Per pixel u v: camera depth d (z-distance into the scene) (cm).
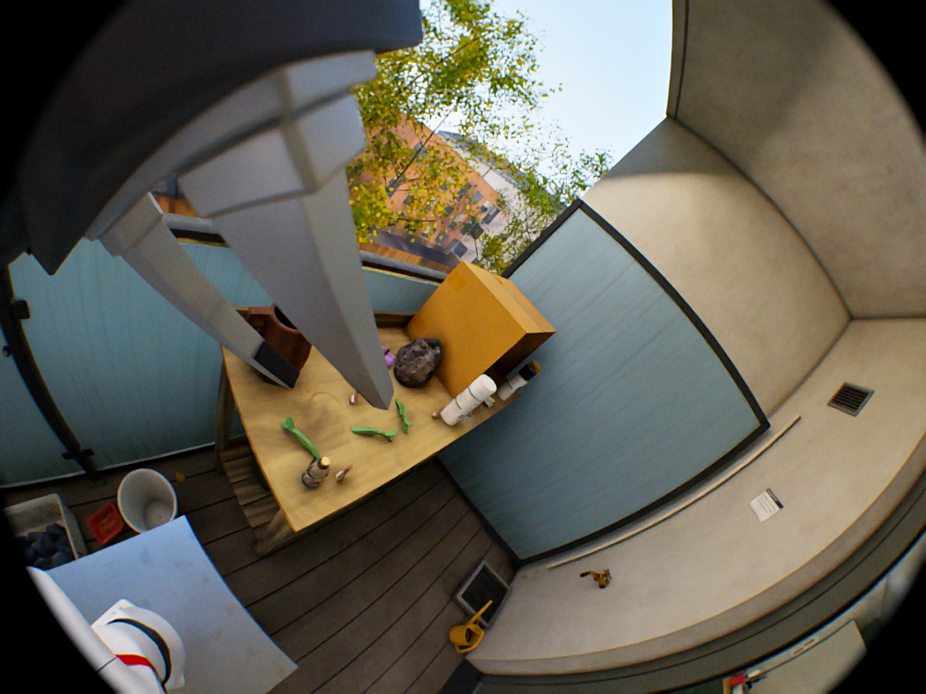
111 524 29.7
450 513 158.5
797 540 34.9
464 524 158.6
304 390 57.6
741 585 40.8
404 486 151.5
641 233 123.1
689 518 90.8
